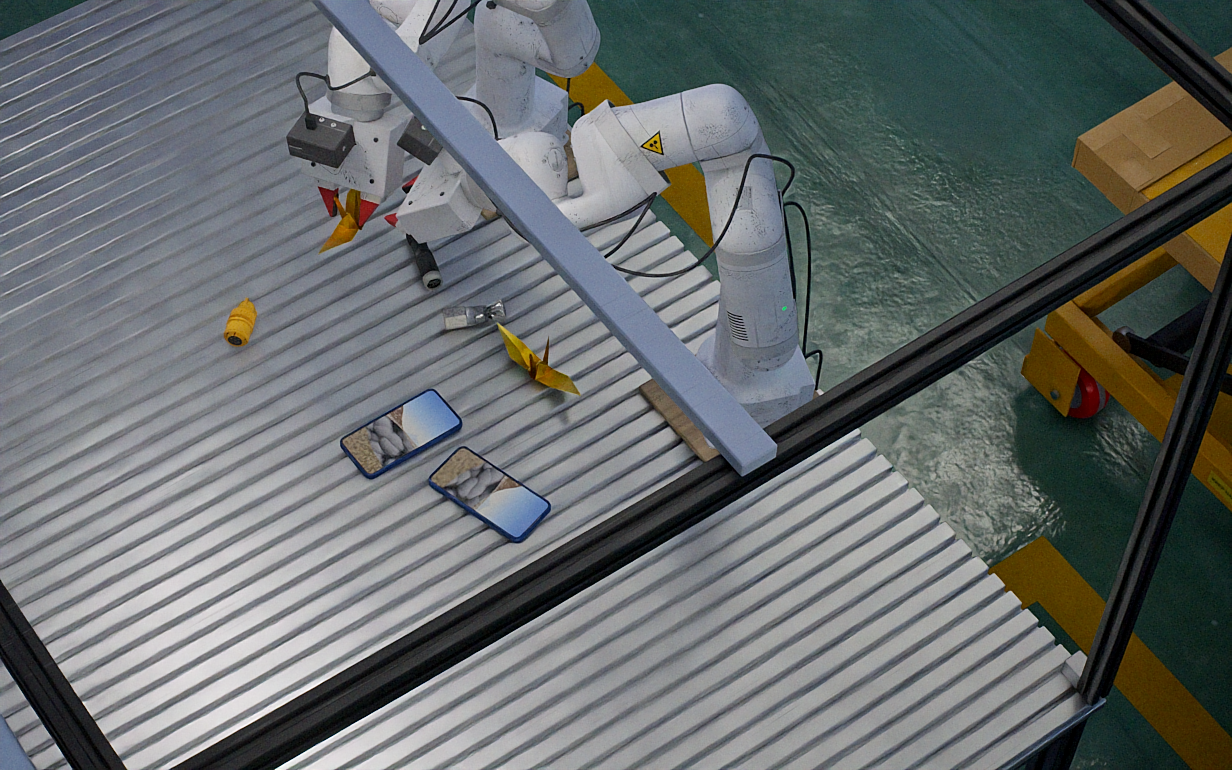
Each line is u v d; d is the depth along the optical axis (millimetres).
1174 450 2689
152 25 3760
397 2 3071
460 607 1989
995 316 2183
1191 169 3835
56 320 3407
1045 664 3098
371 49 2347
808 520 3238
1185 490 4210
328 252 3491
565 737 3025
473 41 3750
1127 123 3886
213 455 3284
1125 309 4454
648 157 2911
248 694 3052
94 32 3749
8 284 3444
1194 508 4187
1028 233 4560
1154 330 4425
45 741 3004
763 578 3186
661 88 4766
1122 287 4228
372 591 3163
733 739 3028
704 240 4534
